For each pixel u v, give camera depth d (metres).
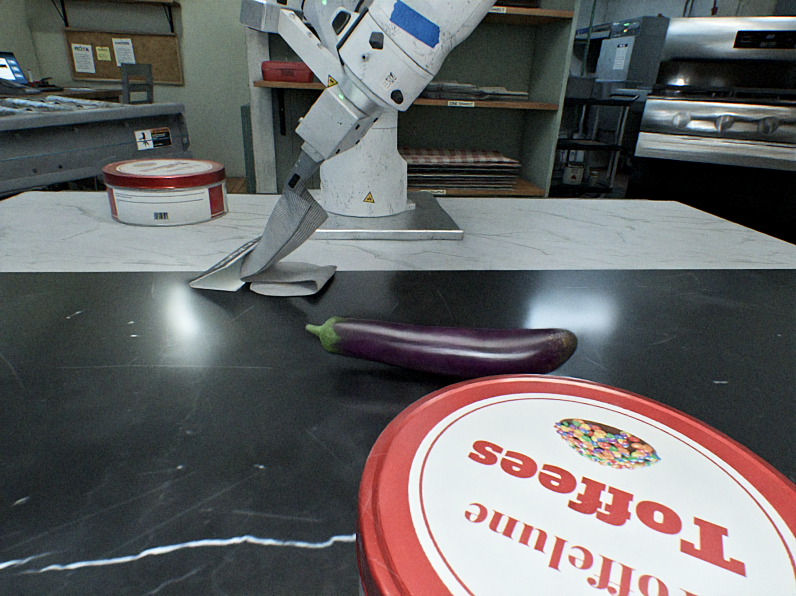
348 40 0.475
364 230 0.767
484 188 2.209
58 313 0.502
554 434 0.239
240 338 0.471
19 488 0.295
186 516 0.281
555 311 0.557
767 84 2.057
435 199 0.985
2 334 0.459
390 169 0.840
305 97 2.274
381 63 0.460
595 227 0.900
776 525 0.194
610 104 3.904
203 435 0.344
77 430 0.343
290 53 2.193
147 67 3.650
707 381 0.436
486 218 0.926
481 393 0.268
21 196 0.930
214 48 4.336
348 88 0.495
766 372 0.454
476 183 2.236
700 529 0.191
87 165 1.624
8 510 0.280
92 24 4.131
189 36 4.271
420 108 2.345
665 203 1.116
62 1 4.034
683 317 0.557
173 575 0.248
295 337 0.477
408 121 2.360
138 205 0.775
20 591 0.238
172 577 0.247
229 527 0.276
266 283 0.590
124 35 4.184
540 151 2.281
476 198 1.081
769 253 0.798
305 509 0.289
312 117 0.489
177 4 4.070
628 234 0.866
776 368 0.462
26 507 0.282
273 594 0.241
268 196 1.015
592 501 0.201
